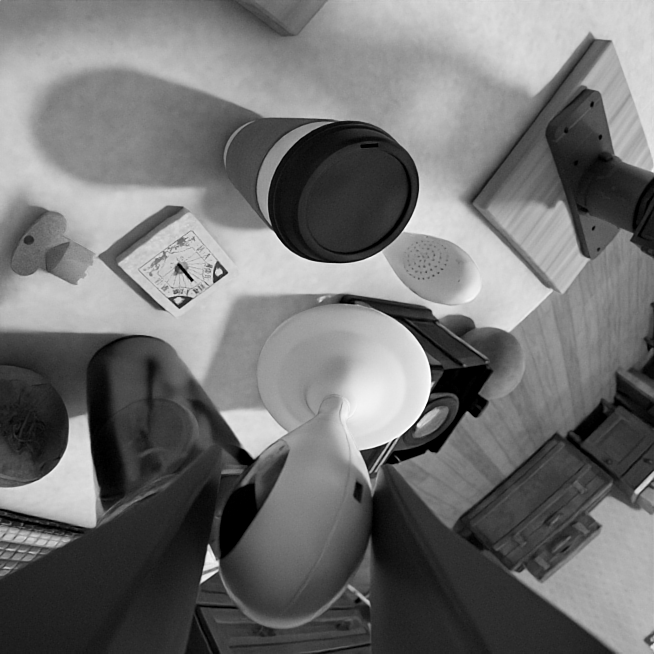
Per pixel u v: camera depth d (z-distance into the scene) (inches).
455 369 14.54
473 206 14.52
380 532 3.60
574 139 13.44
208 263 10.53
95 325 10.43
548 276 17.77
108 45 7.23
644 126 16.84
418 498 3.41
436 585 2.37
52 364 10.39
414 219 13.62
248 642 44.48
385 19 9.55
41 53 6.73
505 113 12.85
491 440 89.79
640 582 96.86
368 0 9.08
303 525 3.29
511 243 16.14
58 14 6.51
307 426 4.96
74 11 6.60
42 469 8.61
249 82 9.03
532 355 77.61
